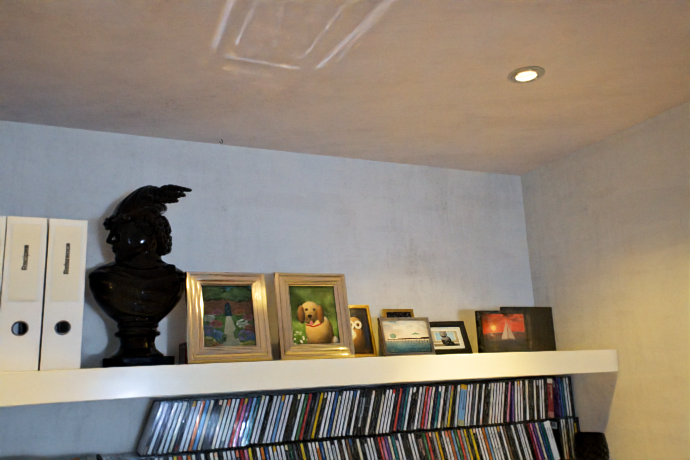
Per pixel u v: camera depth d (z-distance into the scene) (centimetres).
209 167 181.6
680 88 159.9
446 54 136.3
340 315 163.1
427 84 150.5
